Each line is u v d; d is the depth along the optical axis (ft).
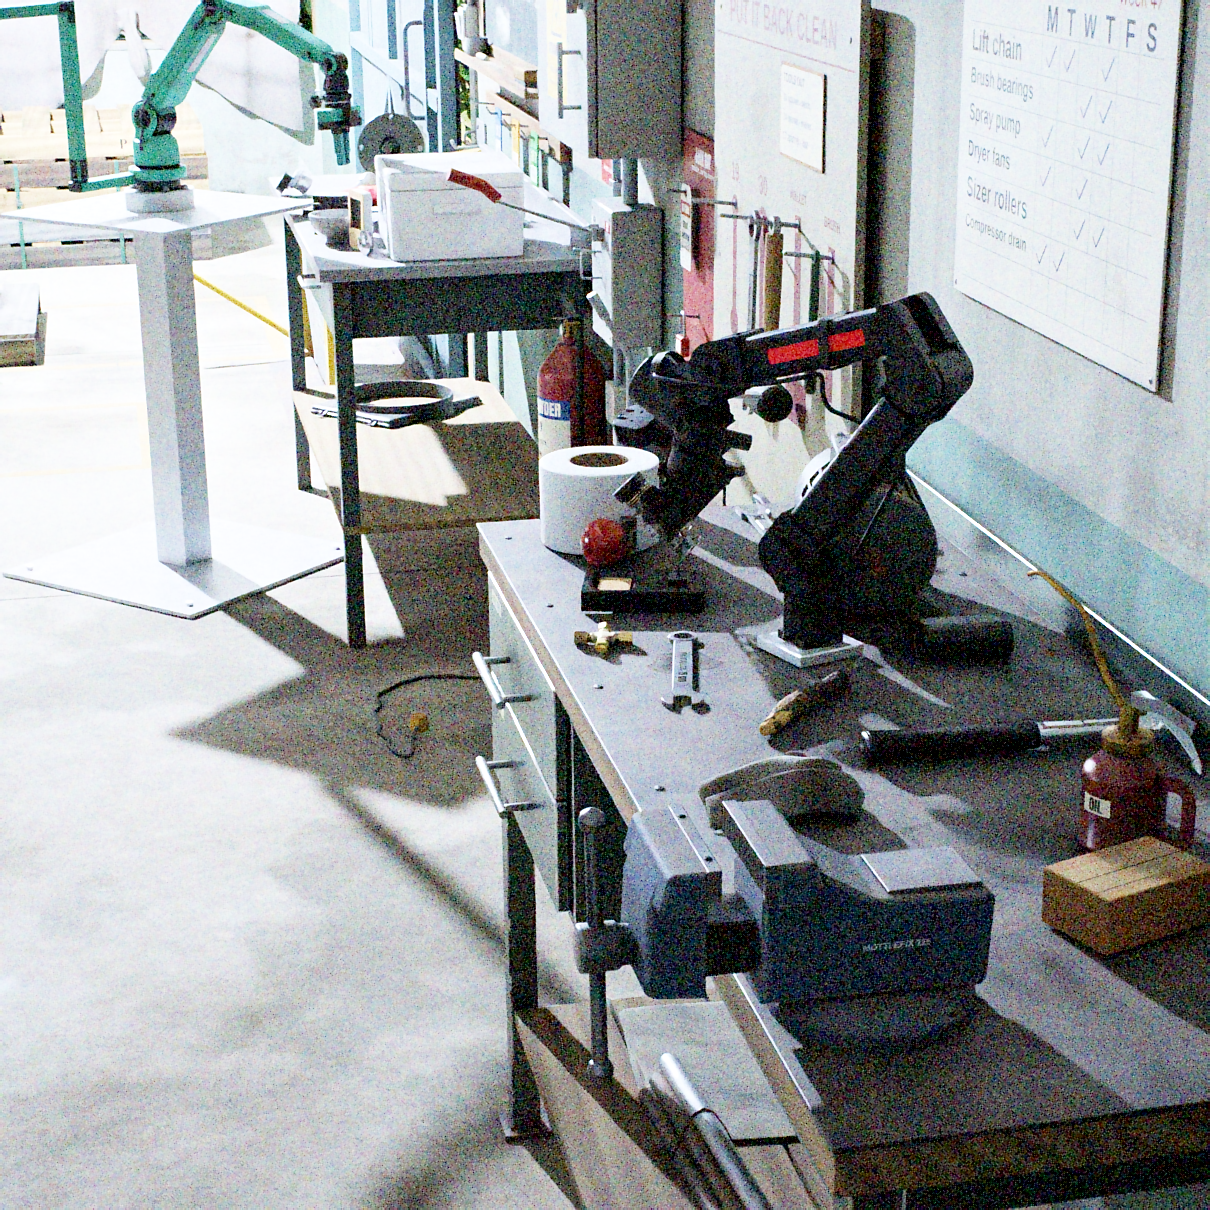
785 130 11.520
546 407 16.593
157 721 16.146
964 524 9.672
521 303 17.165
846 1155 5.358
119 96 37.443
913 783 7.368
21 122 35.484
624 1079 10.146
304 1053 11.724
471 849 14.063
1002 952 6.253
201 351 27.751
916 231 10.176
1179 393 7.749
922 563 8.706
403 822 14.457
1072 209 8.431
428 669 17.104
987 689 8.168
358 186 18.553
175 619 18.249
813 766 7.076
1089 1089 5.570
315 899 13.421
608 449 9.979
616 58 13.929
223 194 19.337
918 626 8.459
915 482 10.240
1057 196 8.557
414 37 24.794
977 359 9.564
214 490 21.842
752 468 12.669
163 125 18.372
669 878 5.547
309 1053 11.724
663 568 9.545
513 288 17.117
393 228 16.745
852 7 10.393
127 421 24.455
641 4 13.861
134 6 37.000
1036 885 6.648
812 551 8.307
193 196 18.602
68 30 17.626
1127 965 6.176
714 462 8.634
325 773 15.224
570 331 16.490
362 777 15.153
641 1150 9.598
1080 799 7.235
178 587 18.885
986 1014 5.927
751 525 10.126
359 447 19.510
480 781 15.072
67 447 23.433
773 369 8.216
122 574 19.232
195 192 19.460
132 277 32.463
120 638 17.827
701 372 8.352
